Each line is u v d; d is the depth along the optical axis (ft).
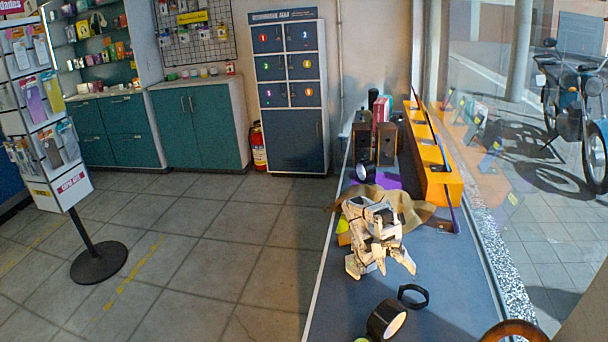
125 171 9.532
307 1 6.878
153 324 4.303
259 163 8.694
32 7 8.218
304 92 7.090
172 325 4.302
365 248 2.519
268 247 5.920
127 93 7.762
